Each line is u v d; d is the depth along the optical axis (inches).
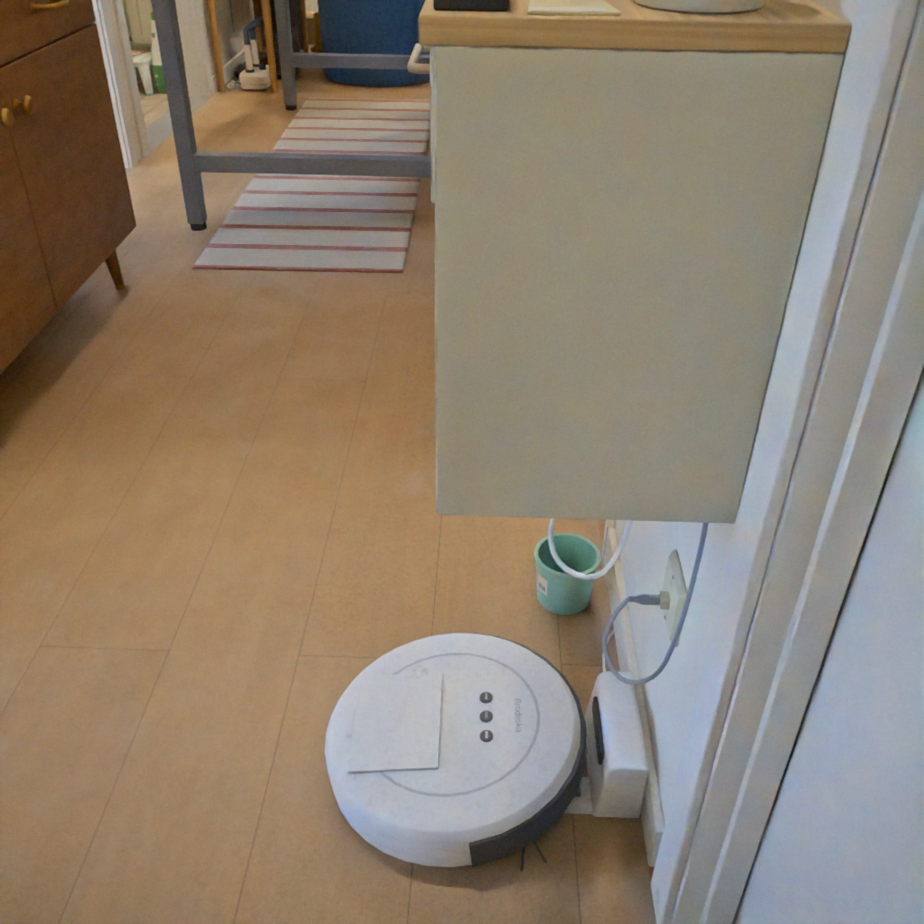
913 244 20.93
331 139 139.58
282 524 62.20
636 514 30.84
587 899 40.54
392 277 96.99
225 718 48.56
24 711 48.78
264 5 156.07
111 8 119.39
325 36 168.75
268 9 156.41
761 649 29.11
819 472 25.13
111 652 52.35
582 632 54.12
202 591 56.64
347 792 41.94
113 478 66.37
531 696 45.29
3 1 65.57
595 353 27.41
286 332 86.04
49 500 64.11
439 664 47.65
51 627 53.93
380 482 66.36
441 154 24.20
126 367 80.08
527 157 24.16
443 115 23.63
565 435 29.13
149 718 48.50
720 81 22.92
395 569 58.54
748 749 31.93
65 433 71.23
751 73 22.79
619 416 28.65
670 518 30.89
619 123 23.59
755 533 27.13
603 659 51.44
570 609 54.93
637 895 40.72
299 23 194.62
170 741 47.29
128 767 45.95
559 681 46.10
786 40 22.33
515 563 59.17
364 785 41.93
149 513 63.03
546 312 26.70
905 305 21.73
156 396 76.04
